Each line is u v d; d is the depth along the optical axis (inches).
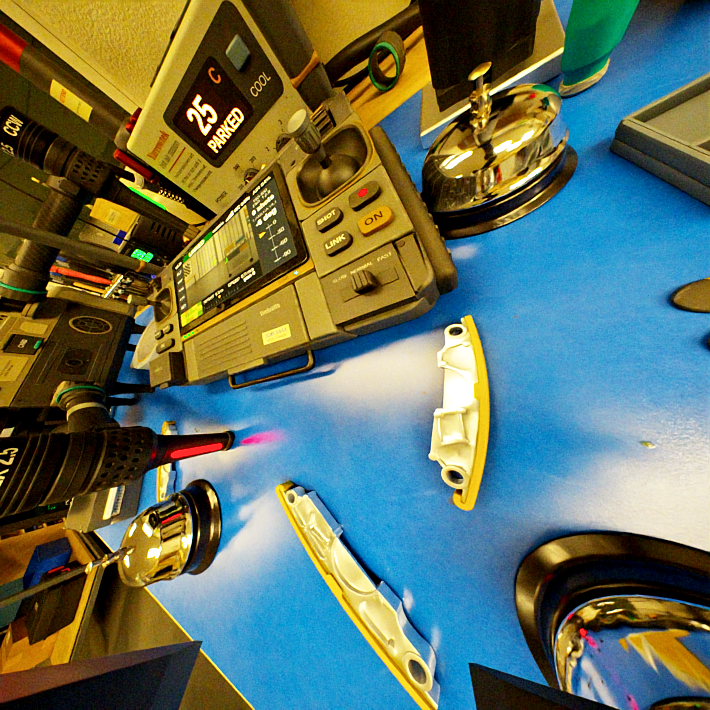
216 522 6.45
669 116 3.45
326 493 4.92
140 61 10.36
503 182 3.95
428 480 3.90
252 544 5.61
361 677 3.55
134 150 8.73
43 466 3.99
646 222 3.38
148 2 8.90
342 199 4.41
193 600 6.13
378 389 5.02
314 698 3.82
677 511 2.47
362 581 3.80
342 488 4.75
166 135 8.30
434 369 4.46
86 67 11.80
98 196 9.14
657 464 2.64
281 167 5.61
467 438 3.59
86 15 9.10
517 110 3.39
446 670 3.06
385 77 9.21
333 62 9.07
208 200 10.78
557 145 3.70
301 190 5.09
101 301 13.56
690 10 3.95
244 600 5.22
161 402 12.15
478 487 3.21
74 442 4.53
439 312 4.79
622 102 4.09
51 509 11.26
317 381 6.15
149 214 10.28
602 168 3.94
